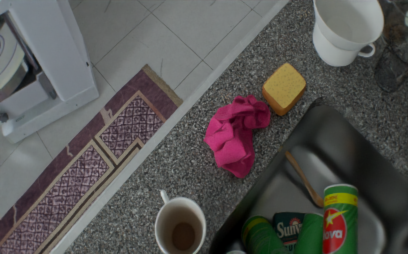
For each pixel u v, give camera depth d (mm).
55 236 1332
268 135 530
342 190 524
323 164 714
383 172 575
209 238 465
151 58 1713
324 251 511
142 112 1576
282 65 559
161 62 1701
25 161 1479
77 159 1479
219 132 478
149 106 1589
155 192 493
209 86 569
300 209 682
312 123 650
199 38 1763
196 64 1694
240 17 1825
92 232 467
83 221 473
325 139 669
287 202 689
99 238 464
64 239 462
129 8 1865
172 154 518
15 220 1354
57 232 1339
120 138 1522
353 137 593
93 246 459
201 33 1778
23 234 1329
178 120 543
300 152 730
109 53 1732
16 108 1340
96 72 1683
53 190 1417
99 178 1442
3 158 1485
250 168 500
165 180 501
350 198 517
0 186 1425
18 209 1376
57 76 1355
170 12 1844
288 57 593
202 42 1752
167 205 428
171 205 435
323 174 711
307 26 624
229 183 498
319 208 682
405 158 510
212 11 1844
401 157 511
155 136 531
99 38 1777
